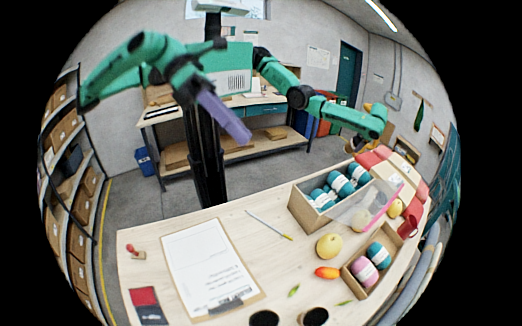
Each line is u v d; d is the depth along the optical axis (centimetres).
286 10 147.7
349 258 41.5
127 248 34.9
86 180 132.2
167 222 52.6
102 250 105.7
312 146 266.8
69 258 45.7
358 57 256.6
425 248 34.9
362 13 109.0
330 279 35.7
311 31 183.0
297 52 204.8
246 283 37.9
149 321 22.6
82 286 39.8
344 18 167.4
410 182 60.6
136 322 20.1
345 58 258.5
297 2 137.4
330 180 55.1
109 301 61.4
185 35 135.8
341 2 107.0
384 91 257.7
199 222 53.8
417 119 181.5
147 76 33.9
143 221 147.1
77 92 17.9
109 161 182.8
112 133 164.6
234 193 185.2
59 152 66.1
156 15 95.6
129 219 145.8
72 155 102.7
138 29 97.6
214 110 21.6
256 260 44.0
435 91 92.0
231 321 28.5
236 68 49.4
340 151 259.6
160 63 20.1
